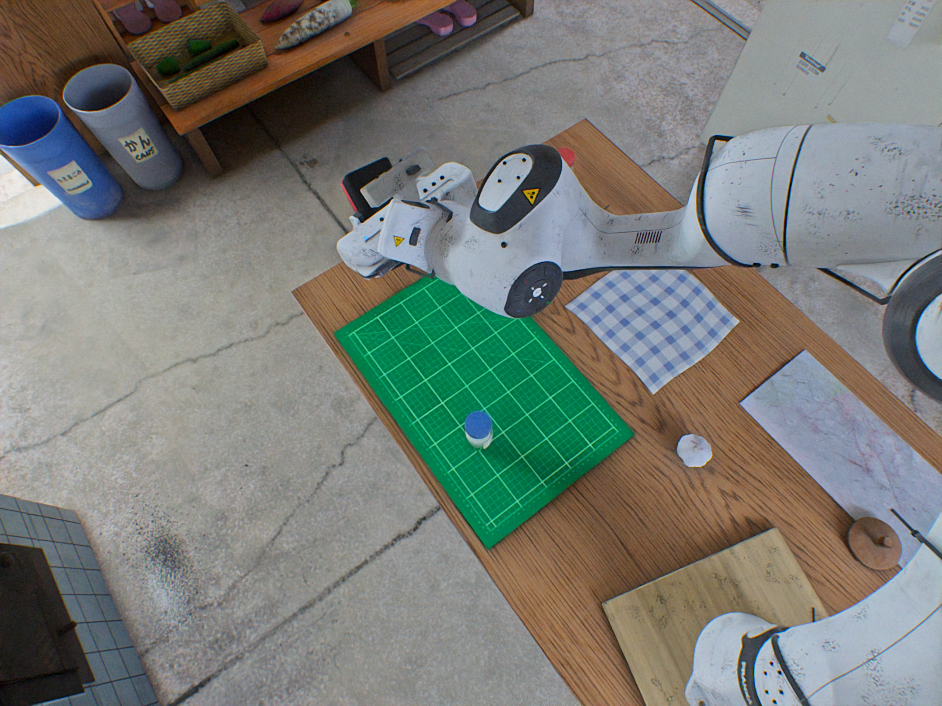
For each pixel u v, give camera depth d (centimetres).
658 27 231.9
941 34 127.0
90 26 173.9
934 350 32.7
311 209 195.2
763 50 163.1
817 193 39.4
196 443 161.5
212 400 166.8
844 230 39.4
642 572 81.5
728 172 43.5
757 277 101.6
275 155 205.3
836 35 144.9
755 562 80.8
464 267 58.2
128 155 182.8
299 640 140.8
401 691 136.1
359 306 99.7
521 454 88.2
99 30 176.1
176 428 163.5
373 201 64.1
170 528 152.0
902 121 143.5
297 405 166.0
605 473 87.4
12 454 160.7
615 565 81.9
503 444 88.9
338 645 140.2
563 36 230.1
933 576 40.5
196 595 145.1
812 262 43.0
